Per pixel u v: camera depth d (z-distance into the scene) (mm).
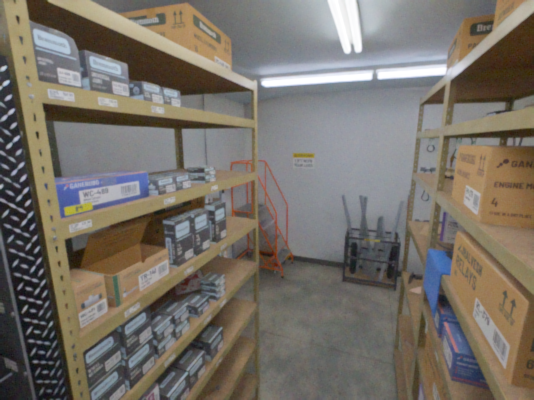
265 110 4393
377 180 4016
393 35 1869
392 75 2571
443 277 1152
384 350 2696
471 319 877
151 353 984
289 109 4258
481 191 850
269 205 4688
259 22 1674
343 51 2203
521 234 751
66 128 1943
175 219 1096
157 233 1363
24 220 576
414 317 1800
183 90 1805
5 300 594
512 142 3393
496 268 754
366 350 2695
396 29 1769
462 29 1419
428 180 1806
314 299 3563
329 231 4412
